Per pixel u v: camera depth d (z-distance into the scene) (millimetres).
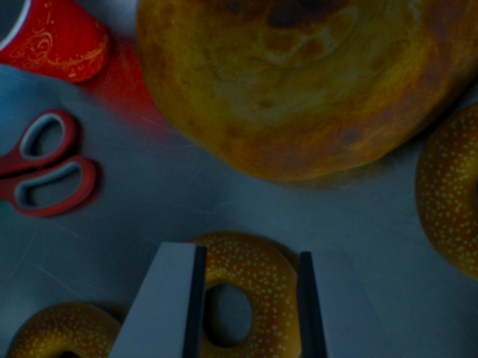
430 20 341
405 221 380
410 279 374
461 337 360
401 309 374
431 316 367
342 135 356
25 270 478
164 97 408
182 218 435
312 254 118
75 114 479
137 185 451
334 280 110
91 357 410
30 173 488
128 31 471
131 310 100
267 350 365
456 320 362
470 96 374
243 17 409
